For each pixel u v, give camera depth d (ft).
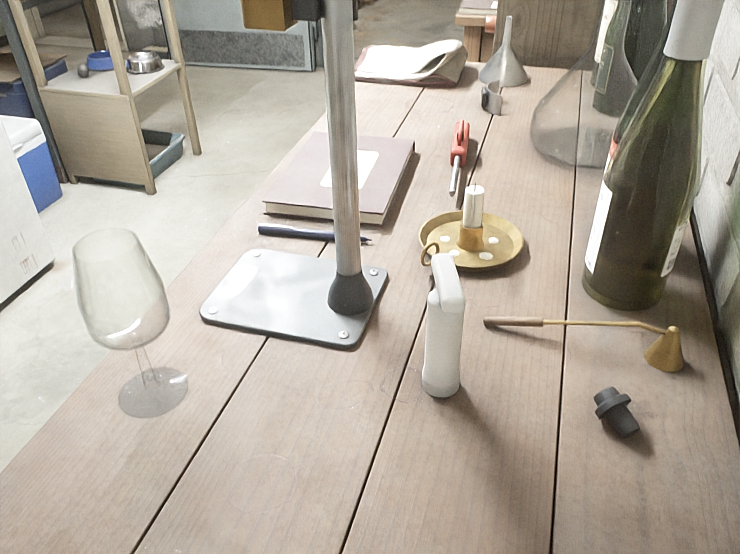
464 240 2.317
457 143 2.879
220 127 10.691
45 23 16.305
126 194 8.841
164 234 7.978
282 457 1.603
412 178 2.813
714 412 1.700
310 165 2.788
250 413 1.722
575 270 2.233
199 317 2.056
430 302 1.592
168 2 8.456
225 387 1.802
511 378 1.813
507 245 2.350
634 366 1.845
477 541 1.410
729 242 2.096
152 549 1.407
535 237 2.409
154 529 1.446
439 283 1.543
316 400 1.757
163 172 9.370
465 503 1.488
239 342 1.955
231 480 1.550
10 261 6.745
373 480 1.543
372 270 2.205
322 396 1.769
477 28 6.392
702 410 1.706
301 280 2.178
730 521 1.440
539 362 1.864
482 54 6.561
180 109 11.370
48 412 5.614
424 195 2.687
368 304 2.037
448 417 1.700
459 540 1.413
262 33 12.617
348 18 1.523
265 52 12.839
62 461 1.604
